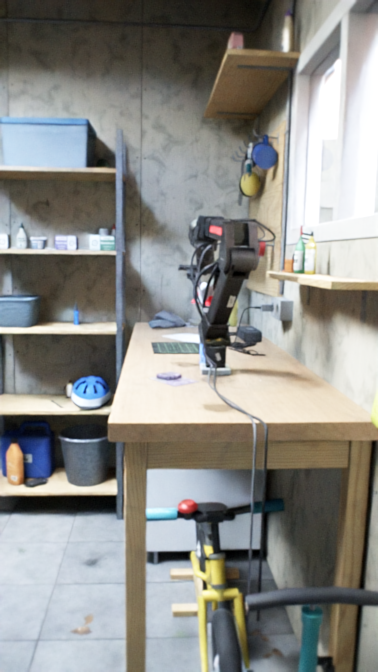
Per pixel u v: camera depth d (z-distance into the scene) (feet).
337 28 4.498
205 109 8.181
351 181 4.368
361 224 3.889
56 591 6.283
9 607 5.960
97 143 8.143
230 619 4.351
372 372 3.721
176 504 6.782
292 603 3.333
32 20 7.769
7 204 8.182
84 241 8.347
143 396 4.065
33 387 8.629
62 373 8.628
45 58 7.908
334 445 3.642
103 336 8.587
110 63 7.984
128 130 8.147
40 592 6.252
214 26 7.967
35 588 6.325
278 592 3.358
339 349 4.393
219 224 4.484
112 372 8.684
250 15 8.021
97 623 5.744
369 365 3.775
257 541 6.938
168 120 8.167
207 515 4.665
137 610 3.693
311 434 3.521
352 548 3.739
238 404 3.896
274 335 6.768
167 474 6.714
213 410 3.731
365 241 3.863
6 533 7.578
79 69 7.966
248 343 6.438
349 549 3.739
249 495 6.834
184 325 8.060
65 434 8.427
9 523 7.866
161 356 5.709
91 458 8.006
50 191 8.199
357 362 4.000
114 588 6.374
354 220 4.027
